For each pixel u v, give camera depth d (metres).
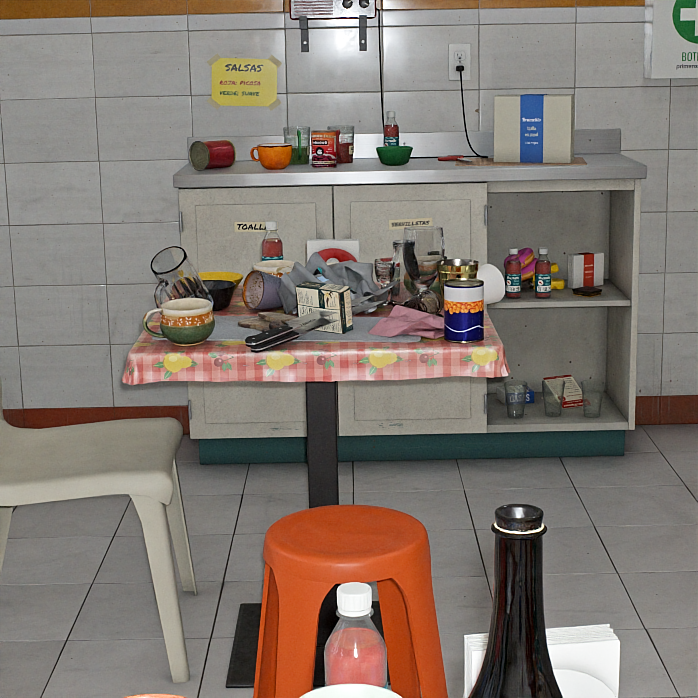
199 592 3.328
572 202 4.467
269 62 4.366
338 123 4.413
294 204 4.058
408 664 2.692
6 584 3.398
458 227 4.075
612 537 3.629
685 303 4.551
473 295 2.543
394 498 3.969
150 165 4.441
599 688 1.050
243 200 4.057
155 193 4.462
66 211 4.474
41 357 4.585
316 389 2.874
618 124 4.416
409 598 2.366
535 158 4.130
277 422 4.213
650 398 4.624
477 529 3.713
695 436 4.501
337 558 2.329
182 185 4.037
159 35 4.348
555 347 4.577
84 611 3.230
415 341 2.579
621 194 4.273
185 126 4.413
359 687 1.038
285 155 4.092
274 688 2.671
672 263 4.520
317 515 2.545
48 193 4.460
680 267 4.523
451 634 3.068
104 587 3.369
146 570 3.471
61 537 3.715
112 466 2.865
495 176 4.034
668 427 4.608
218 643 3.047
